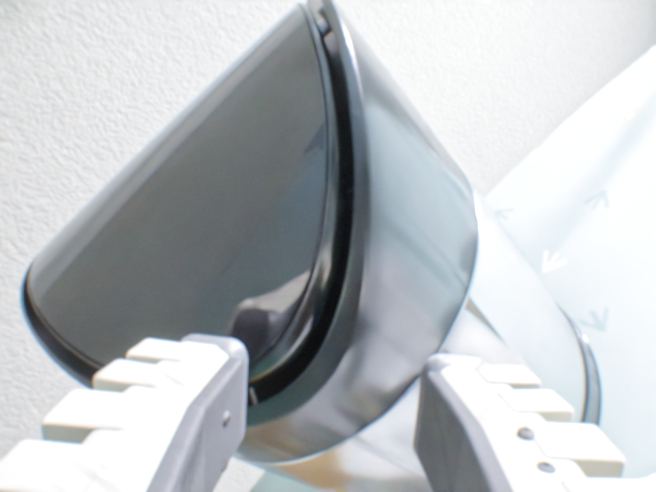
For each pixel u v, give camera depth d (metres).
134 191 0.122
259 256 0.106
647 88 0.277
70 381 0.250
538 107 0.383
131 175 0.127
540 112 0.386
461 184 0.135
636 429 0.188
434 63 0.316
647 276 0.219
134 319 0.116
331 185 0.101
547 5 0.356
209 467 0.077
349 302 0.102
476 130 0.353
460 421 0.075
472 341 0.127
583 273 0.241
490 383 0.085
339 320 0.103
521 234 0.278
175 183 0.116
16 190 0.212
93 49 0.213
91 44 0.212
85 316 0.122
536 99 0.379
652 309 0.210
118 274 0.119
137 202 0.120
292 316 0.105
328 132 0.101
